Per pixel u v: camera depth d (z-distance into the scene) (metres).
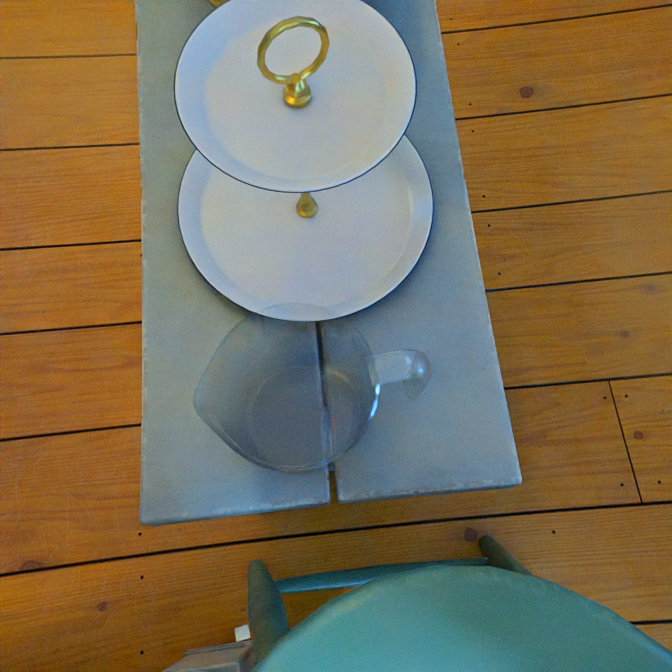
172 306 0.523
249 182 0.387
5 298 1.064
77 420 0.999
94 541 0.942
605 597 0.922
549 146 1.166
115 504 0.958
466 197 0.558
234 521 0.950
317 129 0.413
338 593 0.919
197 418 0.492
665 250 1.099
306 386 0.501
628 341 1.045
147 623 0.907
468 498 0.963
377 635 0.335
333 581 0.764
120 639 0.901
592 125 1.180
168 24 0.614
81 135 1.167
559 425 1.000
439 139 0.576
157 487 0.475
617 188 1.138
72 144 1.161
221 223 0.546
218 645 0.810
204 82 0.423
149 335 0.514
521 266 1.089
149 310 0.521
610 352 1.039
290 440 0.487
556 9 1.263
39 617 0.911
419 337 0.515
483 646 0.334
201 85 0.421
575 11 1.261
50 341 1.040
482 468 0.481
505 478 0.479
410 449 0.485
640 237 1.107
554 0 1.270
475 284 0.530
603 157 1.158
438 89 0.594
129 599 0.917
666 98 1.197
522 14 1.260
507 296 1.070
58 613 0.912
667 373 1.030
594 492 0.968
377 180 0.561
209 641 0.900
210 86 0.423
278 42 0.435
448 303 0.525
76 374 1.023
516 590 0.342
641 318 1.058
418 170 0.553
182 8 0.620
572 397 1.015
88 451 0.984
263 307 0.513
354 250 0.538
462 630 0.336
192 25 0.614
